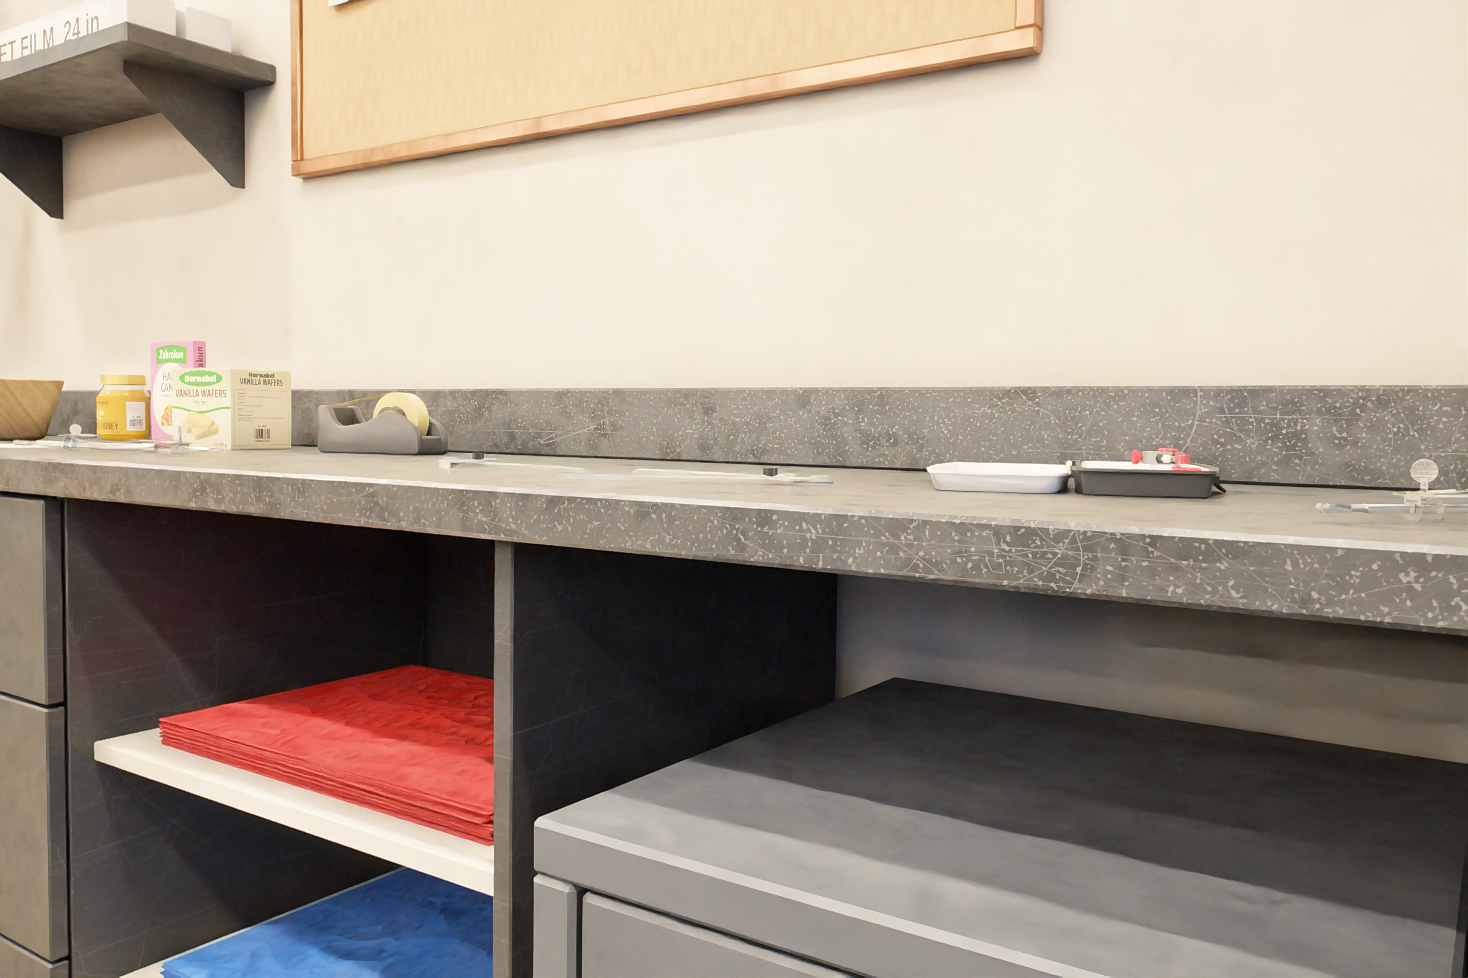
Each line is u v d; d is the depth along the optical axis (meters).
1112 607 1.023
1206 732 0.929
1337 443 0.889
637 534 0.682
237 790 1.010
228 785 1.019
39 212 2.070
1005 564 0.555
